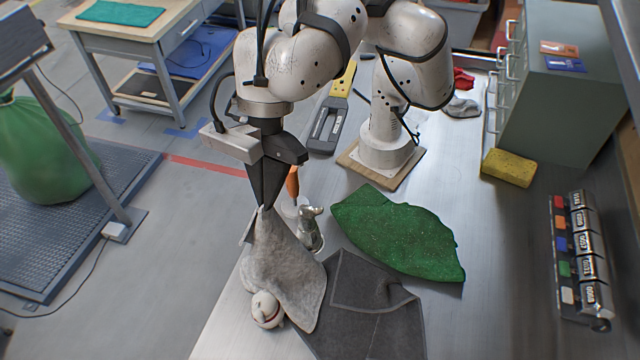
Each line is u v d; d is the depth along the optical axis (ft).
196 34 9.231
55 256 5.850
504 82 3.462
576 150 3.195
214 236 6.251
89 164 5.272
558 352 2.357
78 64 9.460
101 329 5.308
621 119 3.100
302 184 3.234
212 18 9.900
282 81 1.530
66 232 6.125
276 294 2.314
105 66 9.393
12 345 5.182
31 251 5.910
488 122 3.531
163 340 5.204
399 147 3.109
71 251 5.903
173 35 6.915
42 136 5.584
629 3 1.746
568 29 3.201
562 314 2.470
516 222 2.968
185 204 6.672
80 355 5.091
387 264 2.698
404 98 2.638
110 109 8.096
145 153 7.234
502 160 3.223
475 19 7.859
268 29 1.625
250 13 9.640
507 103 3.346
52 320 5.395
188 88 8.007
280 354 2.366
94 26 6.550
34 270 5.703
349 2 1.636
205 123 8.018
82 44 7.001
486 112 3.627
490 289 2.622
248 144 1.622
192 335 5.243
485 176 3.270
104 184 5.603
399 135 3.139
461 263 2.749
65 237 6.065
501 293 2.603
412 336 2.398
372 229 2.805
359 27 1.670
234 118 1.950
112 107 8.028
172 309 5.479
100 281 5.765
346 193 3.167
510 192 3.157
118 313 5.449
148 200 6.737
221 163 7.285
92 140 7.494
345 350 2.369
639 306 2.322
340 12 1.598
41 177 5.813
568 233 2.832
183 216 6.510
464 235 2.898
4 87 4.037
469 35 8.145
